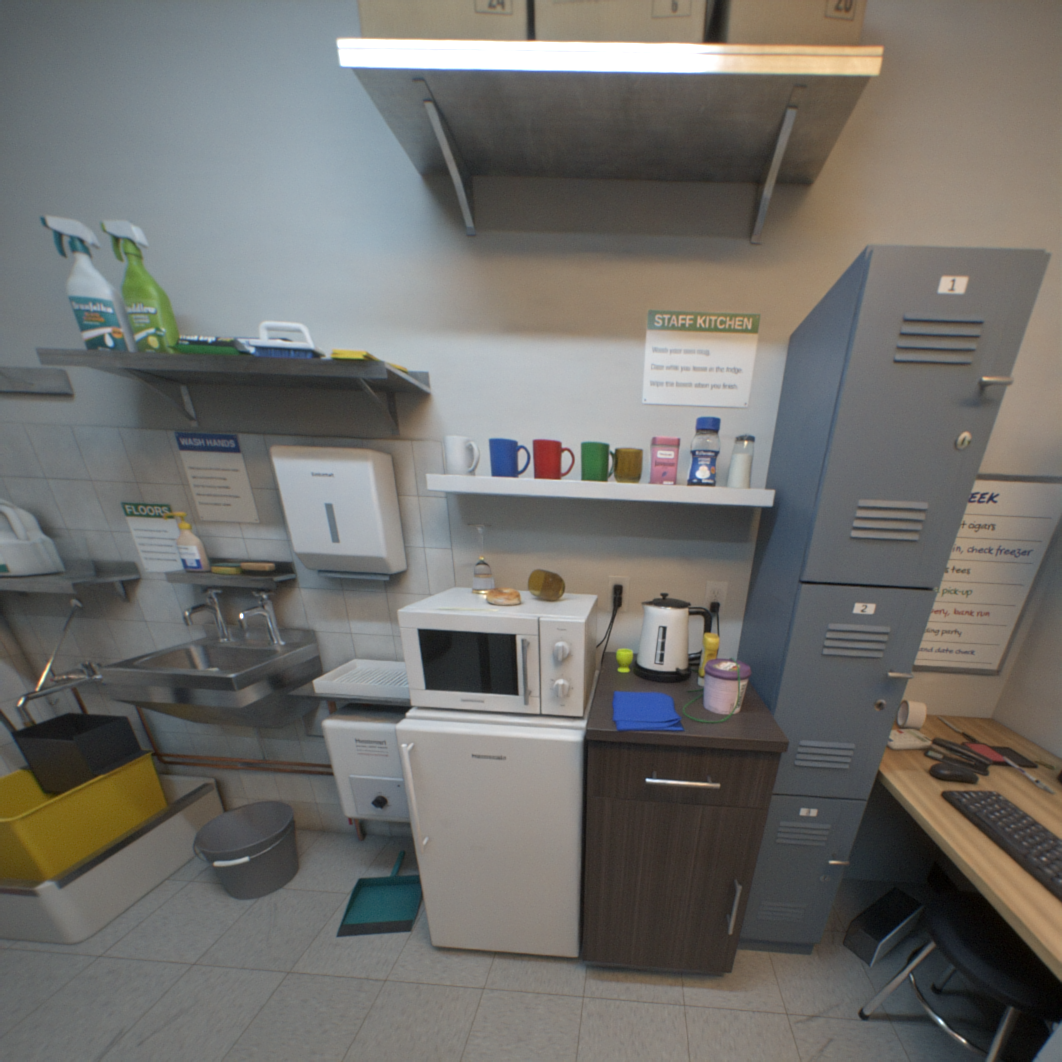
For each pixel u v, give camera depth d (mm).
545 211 1091
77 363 1058
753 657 1312
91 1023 1196
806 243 1089
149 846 1577
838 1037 1248
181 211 1129
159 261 1172
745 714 1090
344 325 1205
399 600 1497
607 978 1376
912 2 930
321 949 1422
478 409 1267
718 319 1155
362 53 782
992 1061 988
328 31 991
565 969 1397
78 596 1554
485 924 1349
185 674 1247
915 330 790
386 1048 1173
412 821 1204
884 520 918
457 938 1381
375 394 1266
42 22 1010
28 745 1512
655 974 1395
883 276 766
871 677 1054
